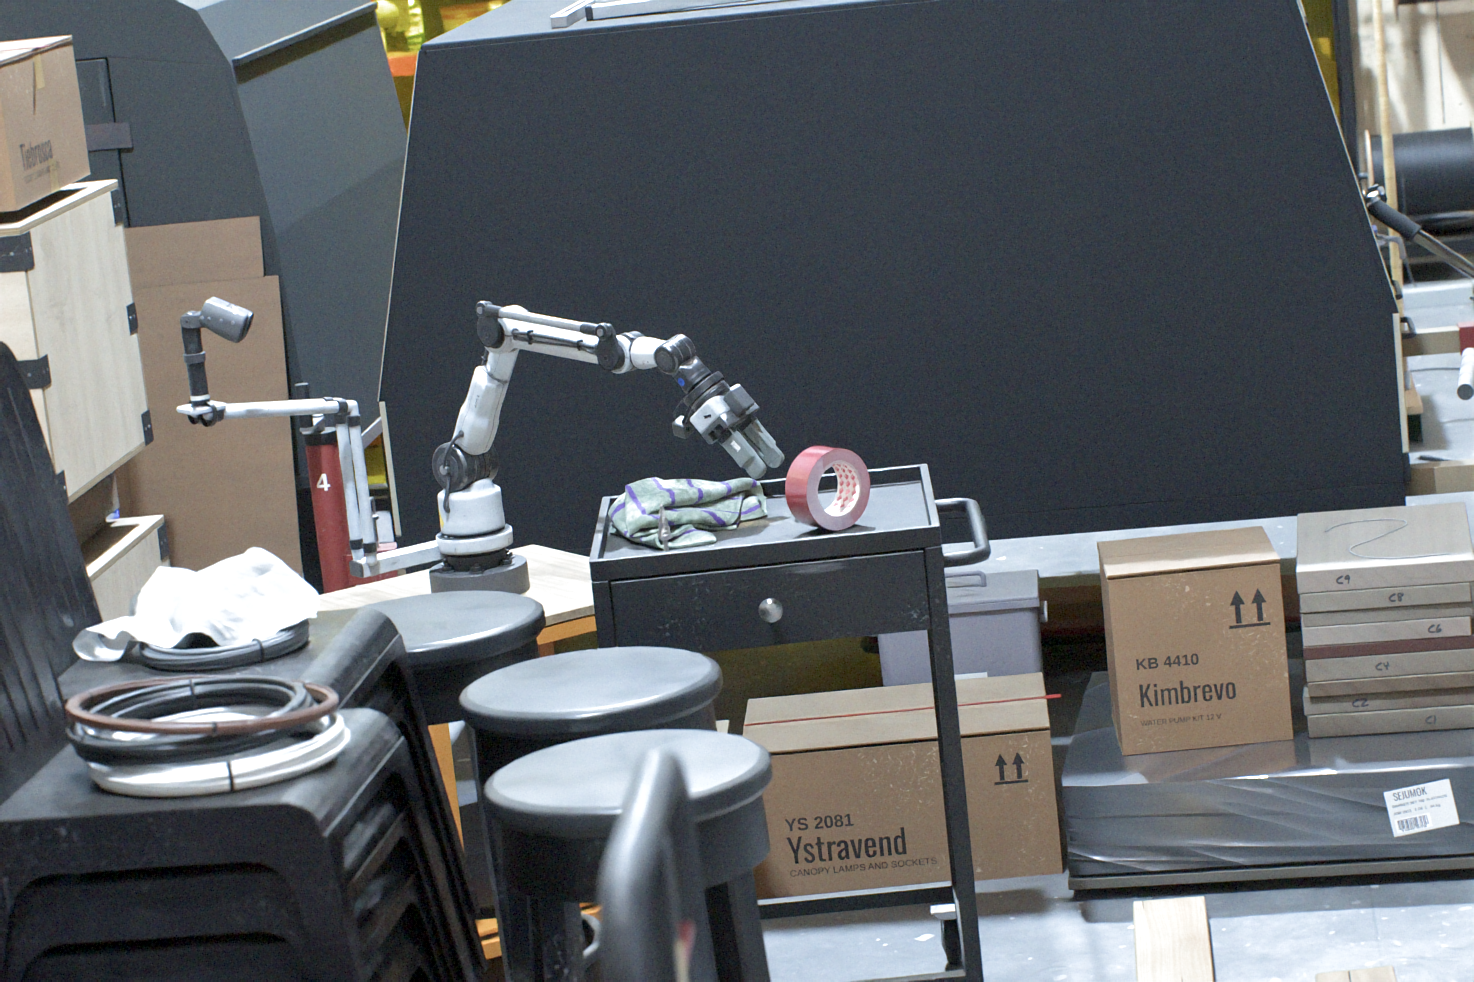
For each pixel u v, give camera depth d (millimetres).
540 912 4403
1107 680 6852
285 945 4185
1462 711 6283
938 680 5458
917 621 5441
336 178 8296
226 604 4864
